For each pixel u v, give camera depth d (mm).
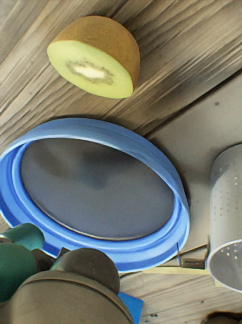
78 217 358
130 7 212
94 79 214
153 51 227
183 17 209
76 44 188
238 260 244
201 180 293
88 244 373
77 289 95
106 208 337
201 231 337
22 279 147
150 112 259
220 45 215
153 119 263
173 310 453
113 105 262
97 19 193
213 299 413
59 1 219
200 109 249
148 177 299
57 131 252
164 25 215
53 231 374
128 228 353
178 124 261
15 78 266
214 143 265
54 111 278
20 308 91
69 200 341
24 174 335
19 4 266
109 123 268
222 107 244
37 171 326
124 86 206
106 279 107
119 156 290
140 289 436
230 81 231
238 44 212
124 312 99
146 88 246
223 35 211
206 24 209
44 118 286
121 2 211
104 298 97
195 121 256
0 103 285
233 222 207
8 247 149
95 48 184
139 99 254
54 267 123
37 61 251
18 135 305
